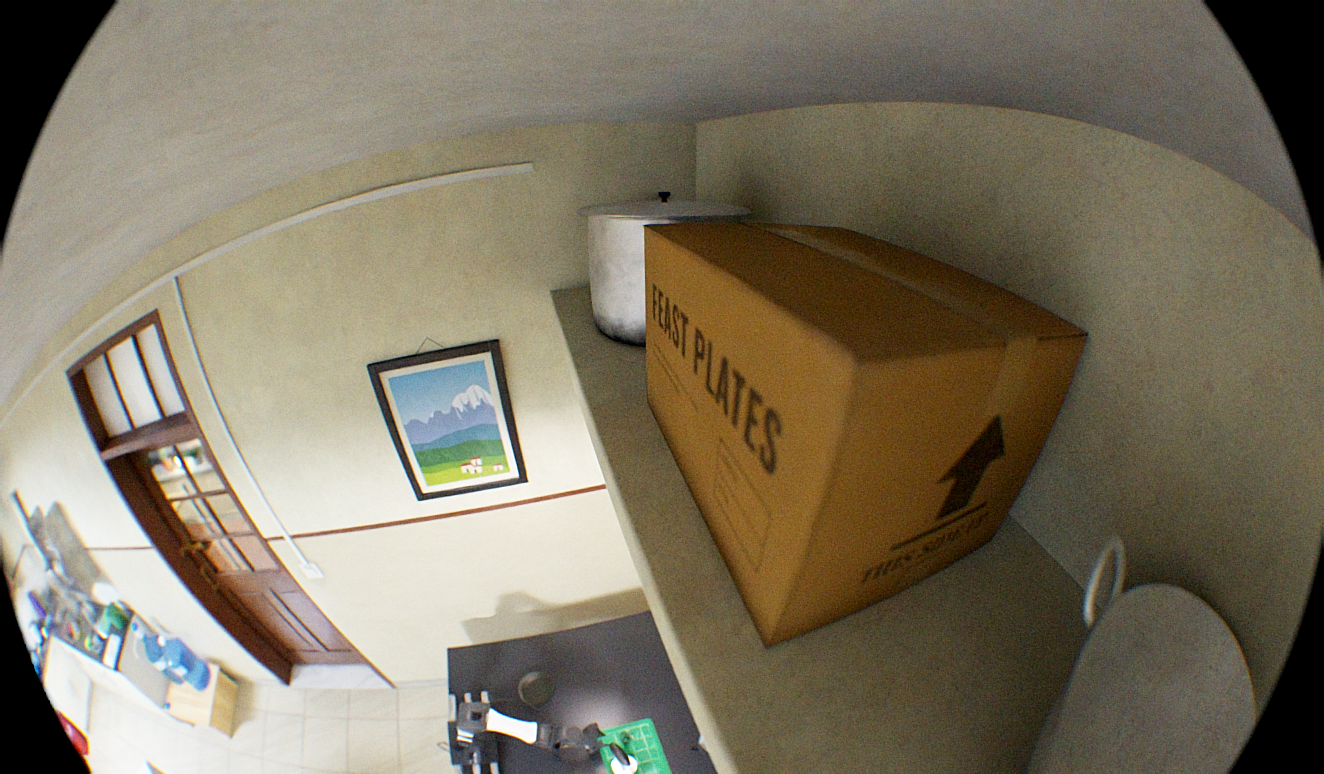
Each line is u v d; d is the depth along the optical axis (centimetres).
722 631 33.7
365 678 199.5
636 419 62.4
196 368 83.7
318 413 111.4
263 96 18.5
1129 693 13.7
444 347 117.6
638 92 60.0
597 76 46.7
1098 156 20.9
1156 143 12.8
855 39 25.0
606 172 108.0
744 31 27.9
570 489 160.5
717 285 32.3
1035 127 27.0
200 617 123.9
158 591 104.0
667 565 40.2
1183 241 14.1
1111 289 24.7
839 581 28.7
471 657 151.0
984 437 25.1
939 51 21.7
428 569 158.6
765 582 30.7
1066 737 14.7
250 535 137.9
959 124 37.1
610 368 76.5
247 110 19.2
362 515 135.2
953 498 28.1
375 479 130.4
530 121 85.7
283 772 116.3
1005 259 37.7
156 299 65.3
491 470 143.7
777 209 82.4
